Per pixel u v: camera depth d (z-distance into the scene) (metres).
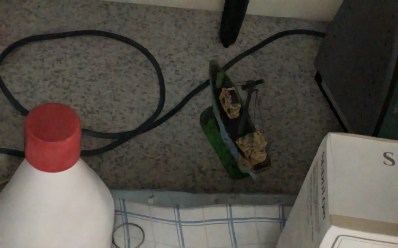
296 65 1.096
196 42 1.094
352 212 0.653
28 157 0.605
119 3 1.113
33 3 1.092
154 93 1.039
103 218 0.664
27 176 0.621
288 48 1.111
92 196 0.647
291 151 1.018
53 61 1.044
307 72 1.092
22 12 1.081
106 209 0.666
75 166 0.623
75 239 0.650
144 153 0.987
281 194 0.920
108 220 0.671
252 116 1.040
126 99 1.028
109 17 1.097
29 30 1.066
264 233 0.887
